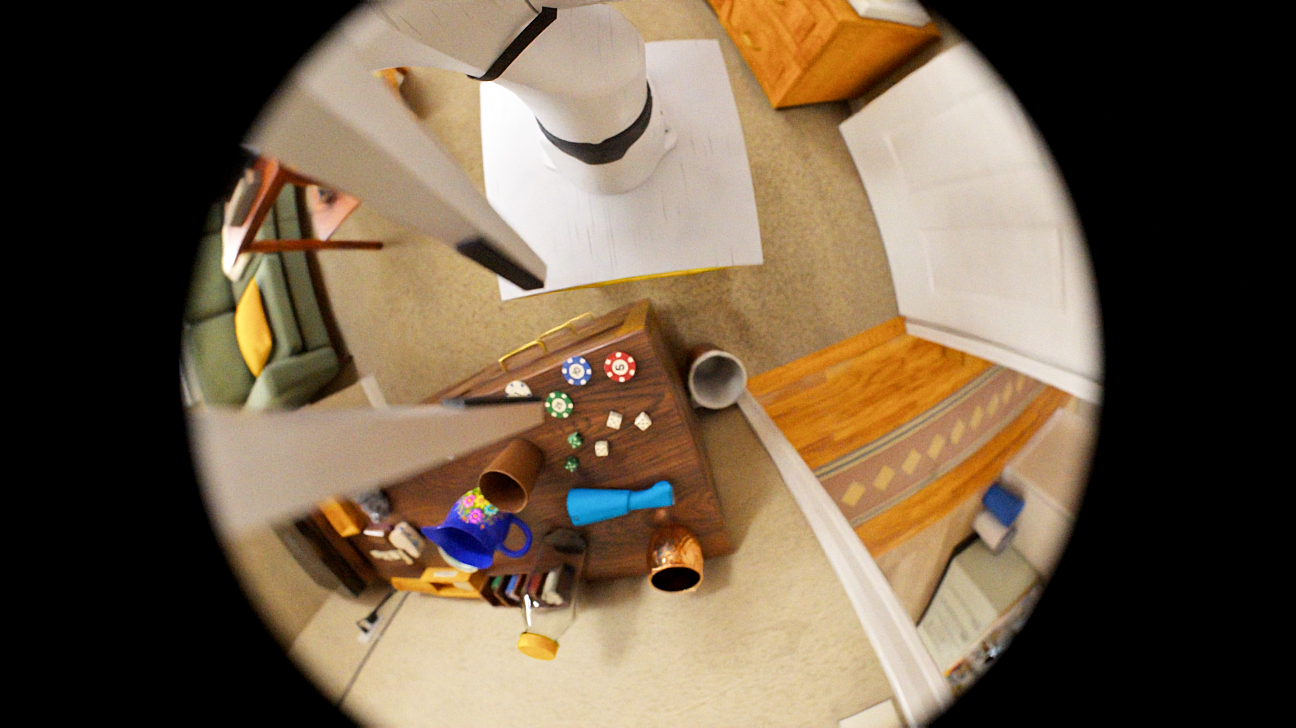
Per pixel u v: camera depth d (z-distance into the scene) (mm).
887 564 1623
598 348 389
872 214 1002
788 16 453
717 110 335
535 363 565
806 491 550
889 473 1359
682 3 746
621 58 146
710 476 581
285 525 558
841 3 302
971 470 1376
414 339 1225
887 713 127
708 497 450
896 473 1360
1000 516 1213
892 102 565
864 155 854
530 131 350
